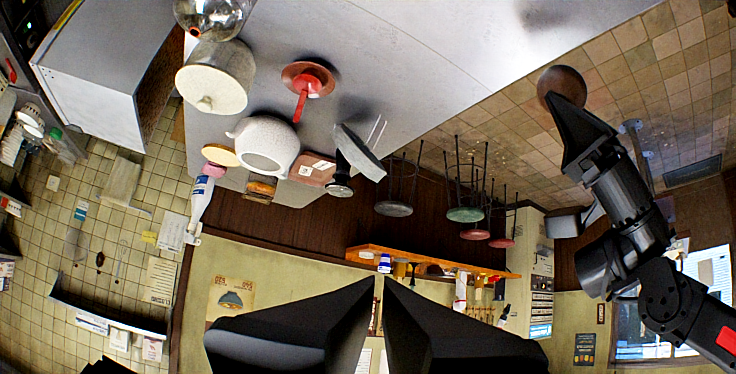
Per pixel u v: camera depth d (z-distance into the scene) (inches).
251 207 75.51
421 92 16.45
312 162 27.20
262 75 16.35
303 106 17.73
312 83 16.27
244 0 8.41
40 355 34.39
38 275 39.96
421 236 102.87
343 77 16.07
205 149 26.09
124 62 24.63
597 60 46.49
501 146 87.71
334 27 12.62
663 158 68.97
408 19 11.69
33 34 19.40
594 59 46.59
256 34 13.20
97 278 49.94
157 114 39.98
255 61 15.18
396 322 3.56
